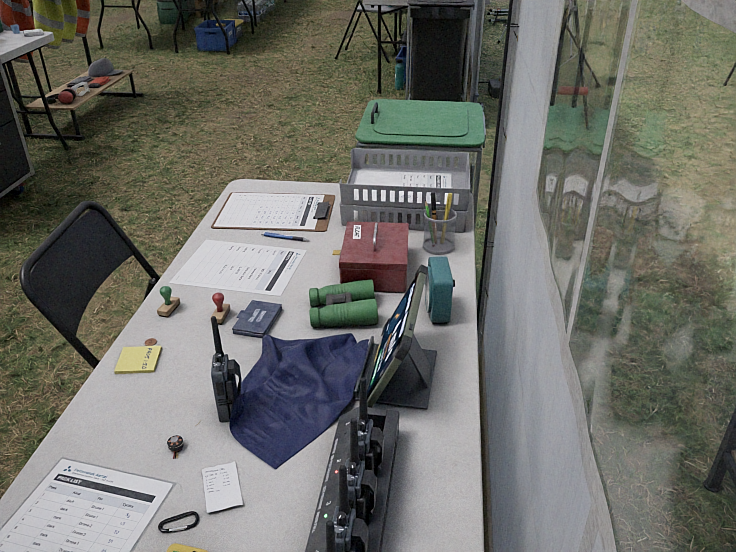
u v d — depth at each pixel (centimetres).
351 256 150.8
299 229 178.1
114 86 547.9
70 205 358.8
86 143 437.5
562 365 91.6
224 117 480.9
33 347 254.1
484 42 675.7
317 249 169.5
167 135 449.8
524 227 143.1
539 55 136.8
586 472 73.9
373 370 124.6
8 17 405.9
